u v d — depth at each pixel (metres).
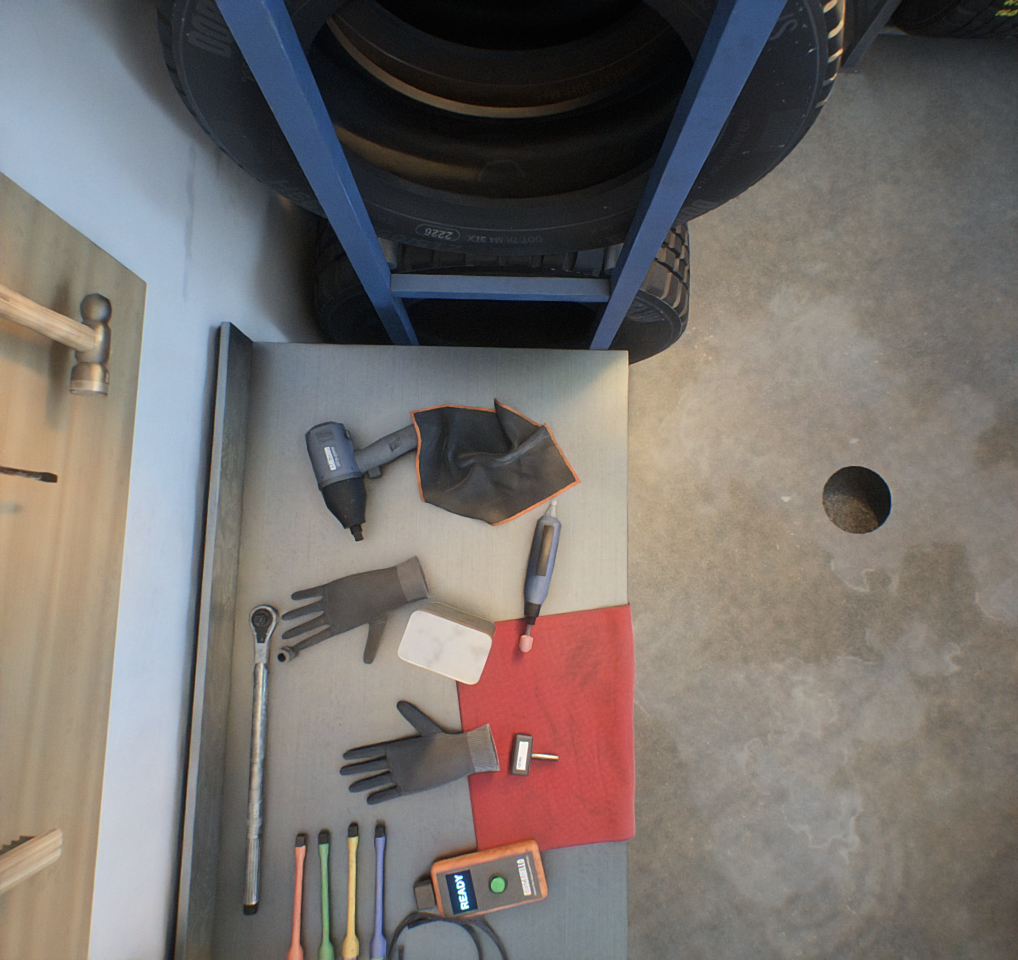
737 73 0.607
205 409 1.051
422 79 1.064
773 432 2.053
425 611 0.906
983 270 2.116
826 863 1.910
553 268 1.187
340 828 1.061
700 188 0.906
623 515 1.121
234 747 1.074
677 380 2.070
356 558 1.110
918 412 2.063
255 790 1.047
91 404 0.741
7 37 0.623
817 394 2.067
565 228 1.041
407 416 1.138
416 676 1.089
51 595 0.683
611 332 1.317
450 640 0.892
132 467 0.849
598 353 1.152
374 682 1.087
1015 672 1.975
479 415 1.135
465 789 1.069
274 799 1.066
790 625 1.986
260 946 1.040
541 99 1.099
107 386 0.674
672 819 1.922
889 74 2.192
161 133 0.900
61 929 0.711
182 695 0.997
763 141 0.798
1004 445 2.052
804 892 1.901
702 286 2.105
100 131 0.767
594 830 1.061
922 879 1.907
